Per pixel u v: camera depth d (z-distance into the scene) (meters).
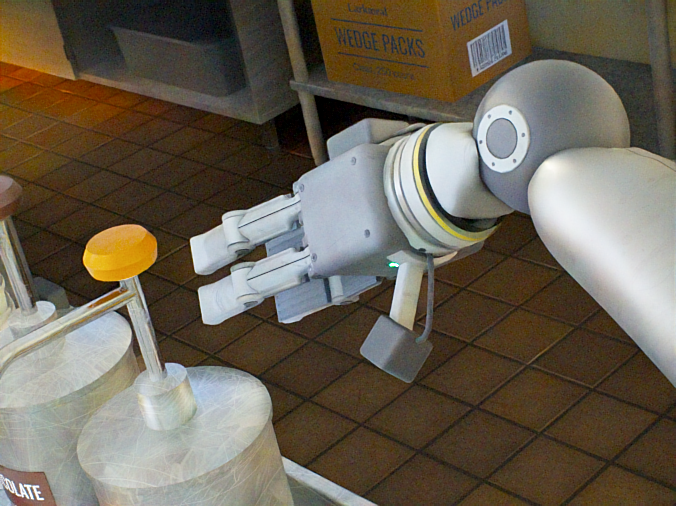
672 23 3.090
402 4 3.141
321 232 0.711
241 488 0.786
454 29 3.122
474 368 2.692
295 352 2.880
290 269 0.736
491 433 2.501
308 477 0.889
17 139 4.303
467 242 0.686
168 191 3.726
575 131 0.613
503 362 2.690
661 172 0.595
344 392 2.712
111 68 4.179
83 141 4.170
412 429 2.559
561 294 2.865
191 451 0.777
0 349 0.723
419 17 3.122
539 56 3.318
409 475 2.442
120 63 4.203
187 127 4.100
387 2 3.173
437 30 3.100
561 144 0.613
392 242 0.684
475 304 2.899
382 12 3.201
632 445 2.393
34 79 4.775
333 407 2.674
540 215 0.613
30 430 0.878
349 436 2.580
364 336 2.877
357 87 3.381
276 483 0.815
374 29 3.248
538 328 2.771
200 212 3.565
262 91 3.586
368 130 0.722
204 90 3.811
